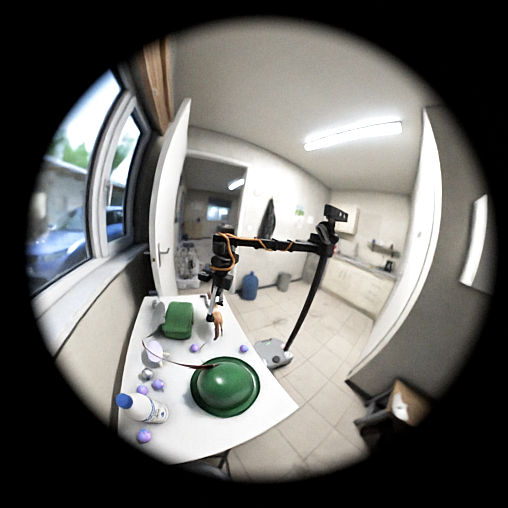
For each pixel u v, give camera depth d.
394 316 0.572
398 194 1.289
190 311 0.481
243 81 0.370
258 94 0.515
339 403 0.359
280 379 0.680
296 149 1.392
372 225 1.874
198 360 0.306
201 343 0.389
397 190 1.235
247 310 1.628
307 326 1.409
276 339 1.021
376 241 1.814
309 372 0.737
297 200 2.144
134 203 0.625
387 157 0.739
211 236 6.053
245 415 0.141
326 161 1.484
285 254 2.358
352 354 0.859
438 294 0.203
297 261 2.626
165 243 0.788
